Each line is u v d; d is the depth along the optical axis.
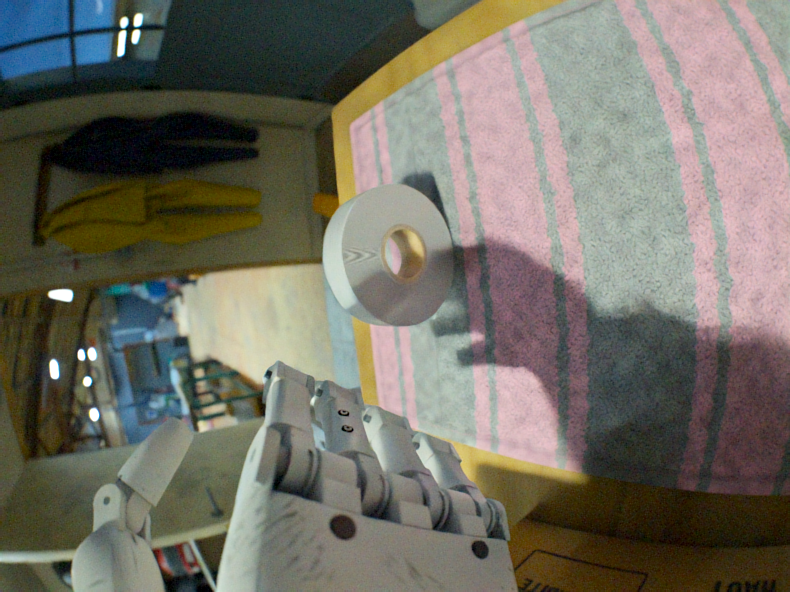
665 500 0.119
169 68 1.153
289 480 0.072
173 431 0.087
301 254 2.143
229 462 1.386
